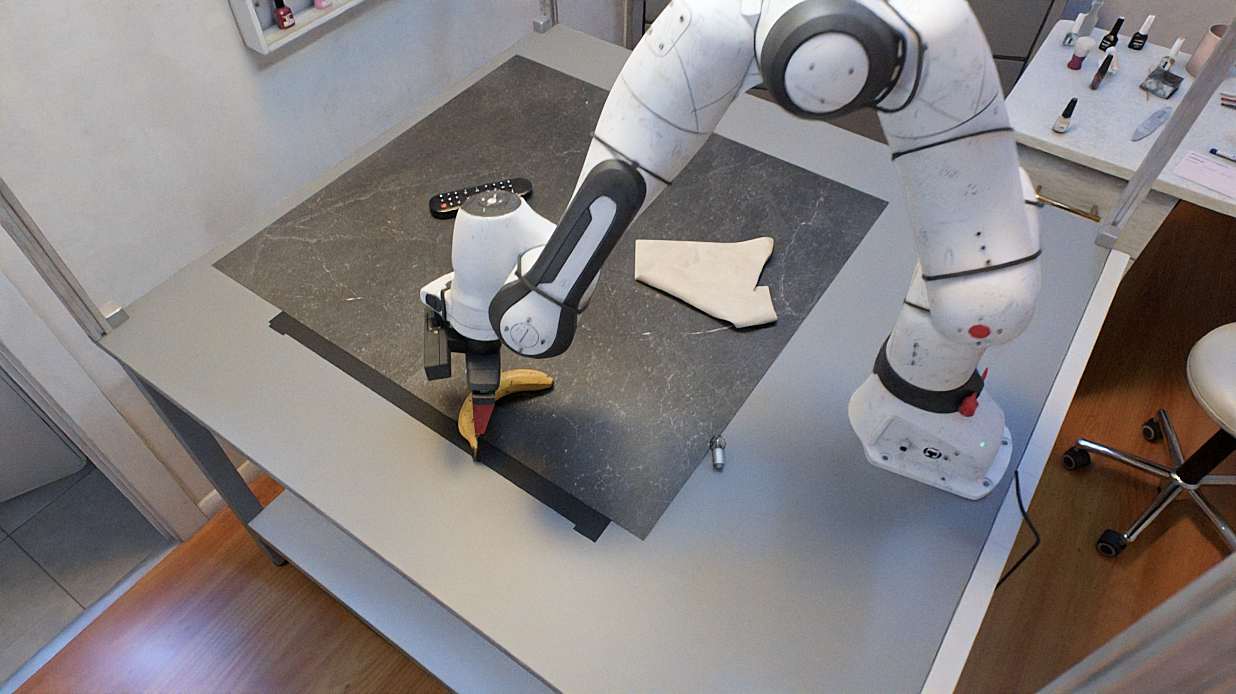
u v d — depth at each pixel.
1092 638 1.774
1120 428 2.131
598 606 0.967
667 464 1.093
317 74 1.633
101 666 1.732
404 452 1.106
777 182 1.479
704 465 1.094
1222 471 2.047
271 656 1.746
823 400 1.164
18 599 1.827
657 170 0.782
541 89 1.673
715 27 0.708
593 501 1.057
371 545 1.018
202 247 1.590
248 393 1.171
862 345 1.231
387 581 1.611
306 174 1.727
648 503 1.055
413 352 1.219
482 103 1.640
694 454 1.103
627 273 1.327
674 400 1.162
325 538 1.671
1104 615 1.807
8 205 1.044
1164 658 0.285
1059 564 1.885
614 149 0.768
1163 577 1.865
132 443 1.651
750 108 1.633
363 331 1.245
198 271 1.331
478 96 1.656
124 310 1.251
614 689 0.906
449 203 1.406
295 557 1.644
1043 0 2.183
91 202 1.362
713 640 0.941
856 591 0.980
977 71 0.715
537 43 1.792
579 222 0.793
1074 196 1.749
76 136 1.293
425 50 1.856
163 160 1.437
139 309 1.276
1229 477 1.905
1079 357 1.220
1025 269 0.795
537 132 1.577
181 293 1.299
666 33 0.727
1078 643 1.767
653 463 1.094
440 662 1.509
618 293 1.298
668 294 1.297
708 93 0.740
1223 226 2.643
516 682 1.486
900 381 1.014
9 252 1.287
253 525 1.690
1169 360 2.280
